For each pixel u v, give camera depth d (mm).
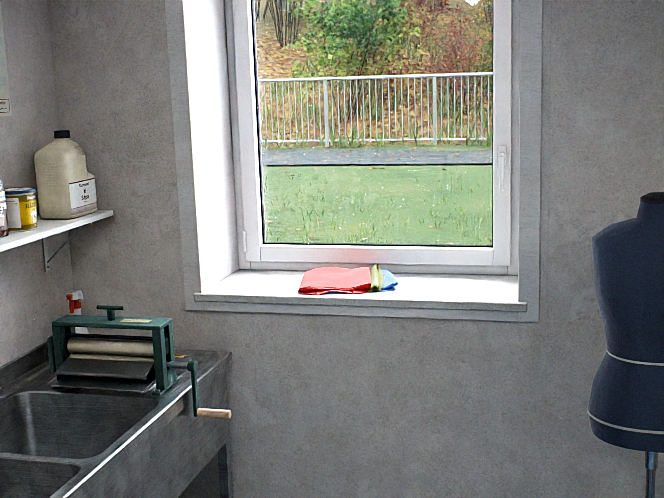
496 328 2800
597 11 2545
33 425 2683
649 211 2294
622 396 2342
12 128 2783
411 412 2927
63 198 2780
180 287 3049
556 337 2758
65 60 2990
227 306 3003
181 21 2847
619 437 2358
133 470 2308
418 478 2967
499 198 3054
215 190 3130
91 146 3028
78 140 3036
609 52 2558
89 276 3129
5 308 2760
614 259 2299
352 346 2933
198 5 2956
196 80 2948
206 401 2799
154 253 3048
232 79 3232
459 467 2923
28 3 2859
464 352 2842
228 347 3048
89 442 2646
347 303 2882
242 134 3240
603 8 2540
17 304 2822
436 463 2940
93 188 2917
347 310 2898
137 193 3020
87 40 2956
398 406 2934
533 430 2835
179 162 2944
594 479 2817
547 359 2779
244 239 3311
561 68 2600
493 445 2879
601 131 2606
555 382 2787
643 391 2315
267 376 3032
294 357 2993
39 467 2175
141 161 2993
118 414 2607
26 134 2858
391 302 2844
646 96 2557
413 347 2881
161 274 3057
